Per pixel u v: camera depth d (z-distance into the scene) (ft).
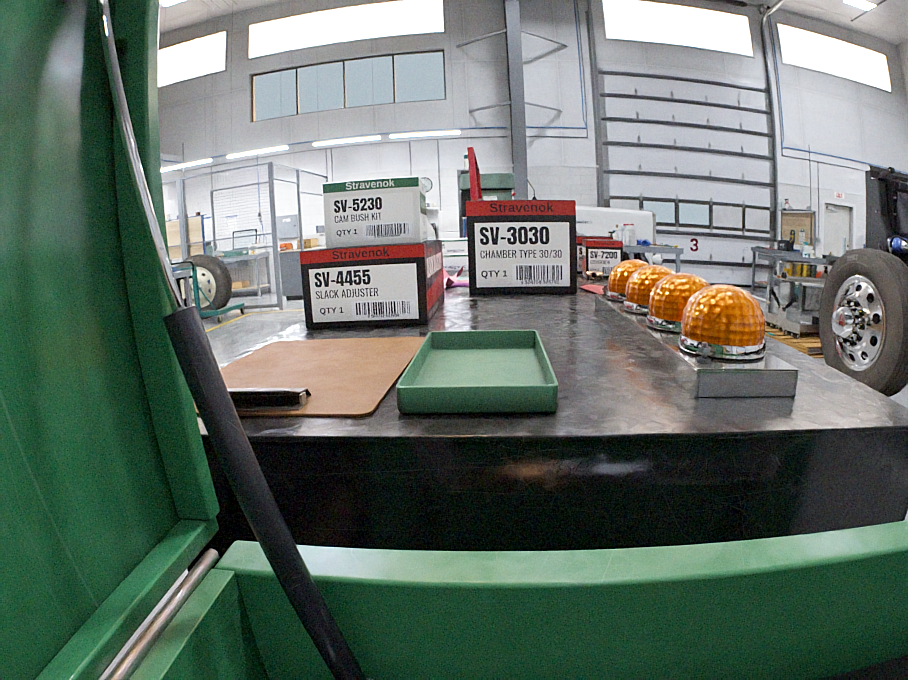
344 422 1.437
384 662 0.860
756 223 32.440
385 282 2.759
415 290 2.760
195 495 0.854
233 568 0.831
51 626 0.529
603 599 0.780
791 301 15.512
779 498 1.309
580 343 2.262
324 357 2.141
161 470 0.839
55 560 0.562
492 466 1.346
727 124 30.422
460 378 1.767
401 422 1.421
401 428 1.379
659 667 0.822
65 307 0.611
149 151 0.680
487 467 1.348
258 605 0.844
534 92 31.397
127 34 0.611
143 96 0.647
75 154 0.595
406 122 32.773
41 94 0.498
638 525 1.367
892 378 8.478
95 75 0.599
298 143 33.637
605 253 4.996
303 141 33.636
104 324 0.699
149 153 0.680
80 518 0.624
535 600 0.789
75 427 0.631
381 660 0.859
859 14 23.347
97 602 0.631
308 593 0.755
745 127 30.301
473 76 31.376
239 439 0.690
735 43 28.359
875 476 1.261
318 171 34.269
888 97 27.463
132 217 0.710
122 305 0.742
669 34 28.860
